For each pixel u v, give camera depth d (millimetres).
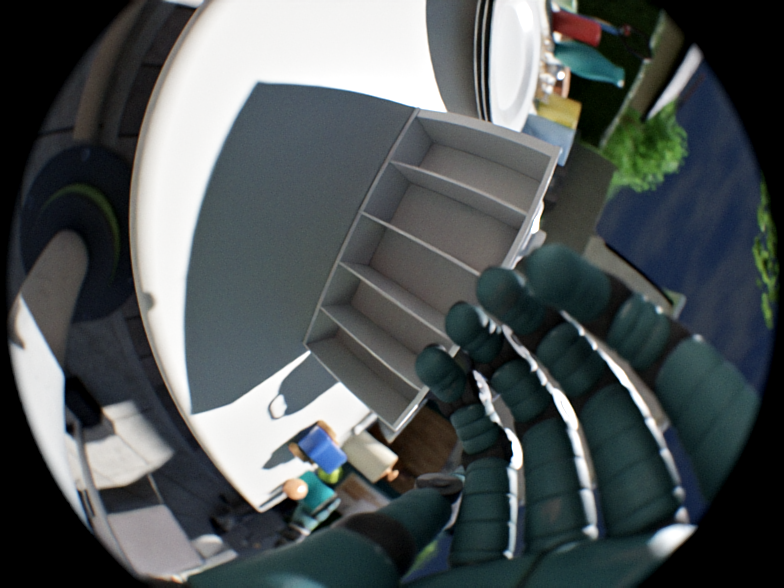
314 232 105
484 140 95
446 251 128
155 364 540
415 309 112
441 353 69
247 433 137
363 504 2392
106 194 195
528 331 51
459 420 62
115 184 210
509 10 64
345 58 57
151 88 161
